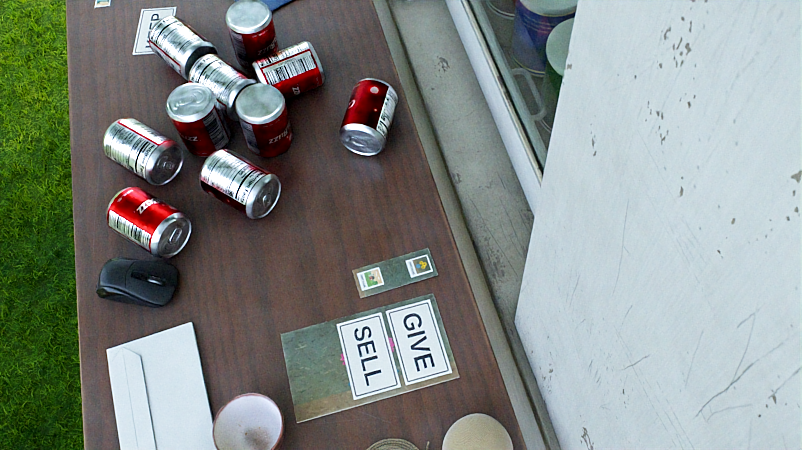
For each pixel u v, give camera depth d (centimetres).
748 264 34.3
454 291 92.7
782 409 34.4
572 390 72.9
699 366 42.5
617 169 47.0
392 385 86.8
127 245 98.6
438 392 86.3
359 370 87.9
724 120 33.2
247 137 101.1
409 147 104.2
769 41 28.5
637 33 39.5
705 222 37.4
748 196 32.9
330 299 93.1
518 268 97.1
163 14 119.9
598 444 68.5
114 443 85.4
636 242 47.0
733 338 37.6
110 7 121.5
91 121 109.6
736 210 34.2
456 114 110.5
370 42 114.6
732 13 30.5
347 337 90.1
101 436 85.9
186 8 120.4
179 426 85.3
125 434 85.1
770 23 28.1
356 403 86.1
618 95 44.0
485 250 98.7
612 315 55.2
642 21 38.6
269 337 91.0
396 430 84.4
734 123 32.5
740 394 38.3
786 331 32.5
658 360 48.5
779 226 31.0
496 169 105.2
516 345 91.9
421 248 96.0
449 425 84.4
